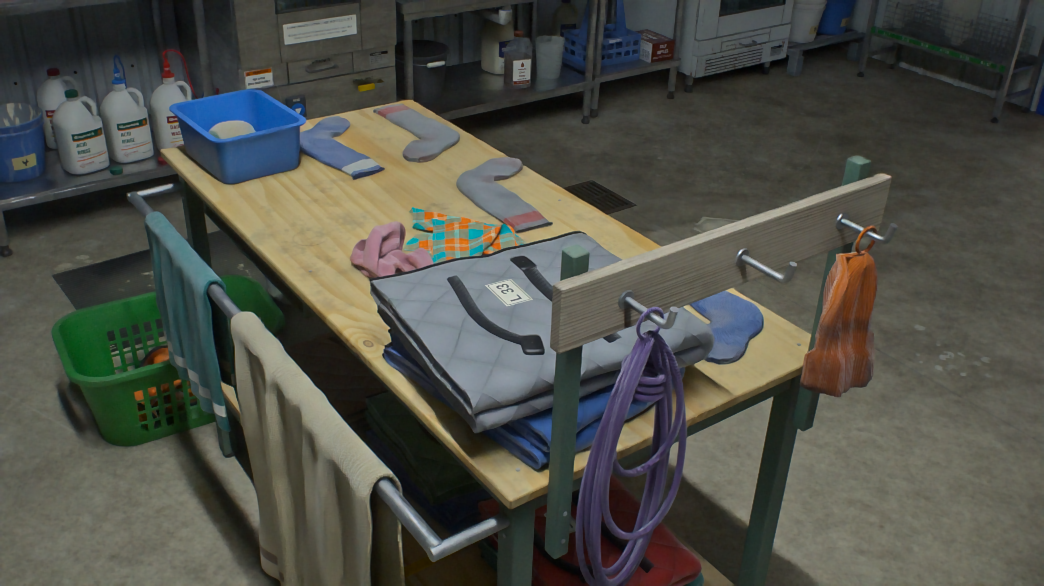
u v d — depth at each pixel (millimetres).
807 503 2633
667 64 5166
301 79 3904
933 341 3333
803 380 1475
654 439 1318
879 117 5163
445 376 1383
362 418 2390
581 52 5007
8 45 3922
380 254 1806
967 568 2450
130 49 4198
